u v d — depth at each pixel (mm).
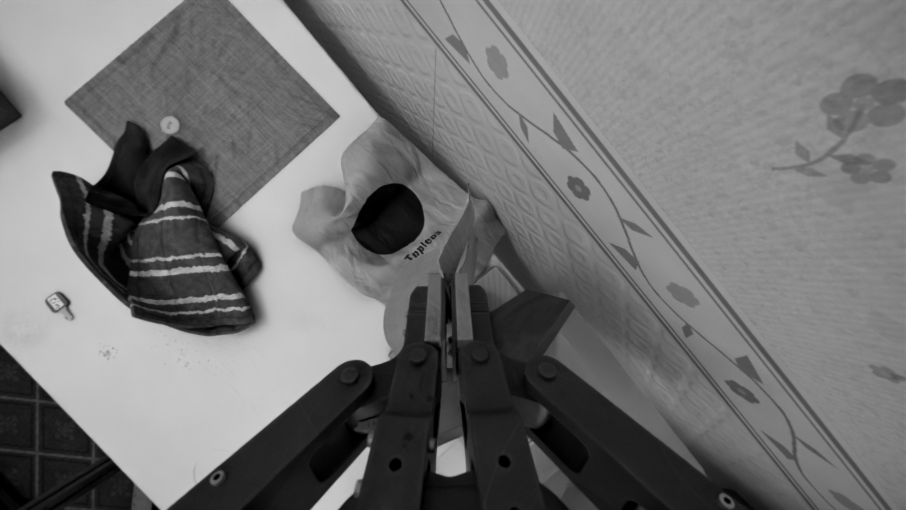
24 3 417
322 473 85
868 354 144
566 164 234
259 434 75
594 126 184
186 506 64
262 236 442
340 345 451
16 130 416
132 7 429
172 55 432
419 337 105
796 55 96
